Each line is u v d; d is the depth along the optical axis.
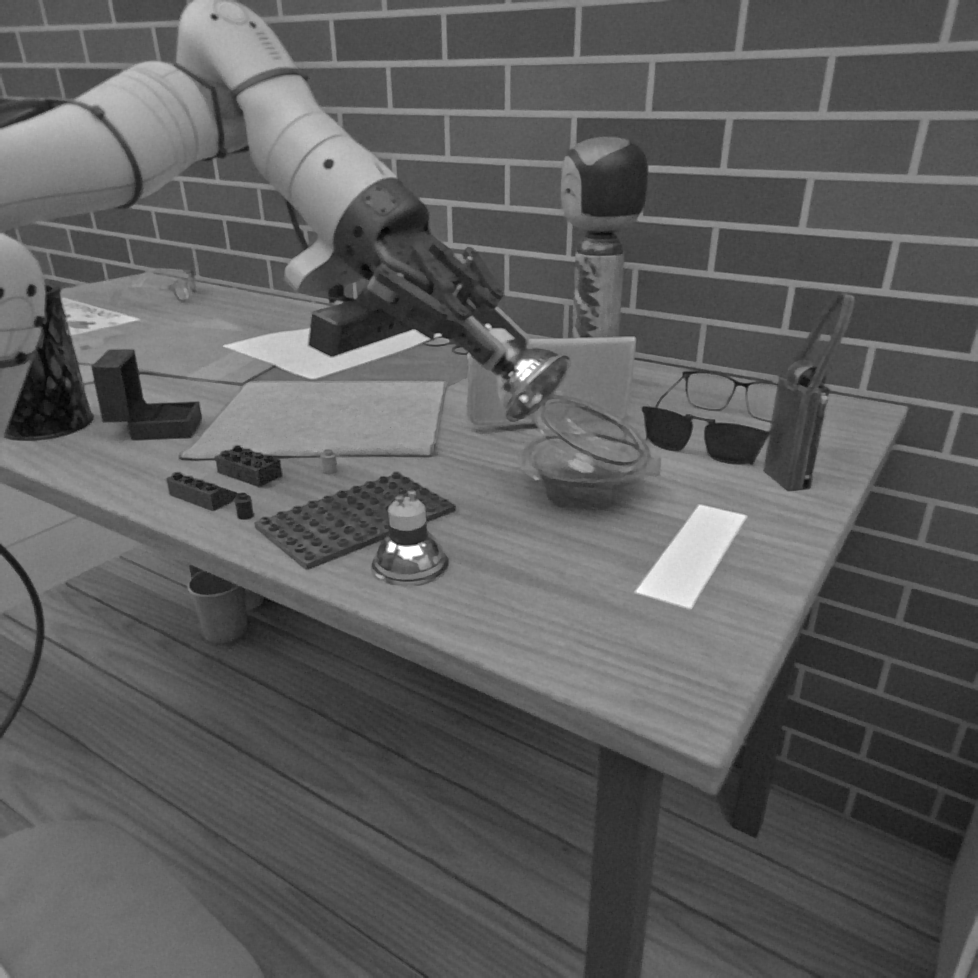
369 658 1.689
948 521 1.057
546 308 1.263
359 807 1.344
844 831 1.300
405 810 1.337
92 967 0.805
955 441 1.016
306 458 0.868
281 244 1.527
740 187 1.038
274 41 0.630
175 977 0.795
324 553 0.679
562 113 1.130
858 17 0.906
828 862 1.250
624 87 1.070
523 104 1.156
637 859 0.622
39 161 0.510
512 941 1.136
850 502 0.771
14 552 2.109
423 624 0.600
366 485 0.788
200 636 1.762
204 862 1.254
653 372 1.121
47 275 2.008
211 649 1.721
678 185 1.080
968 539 1.053
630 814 0.607
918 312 0.983
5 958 0.816
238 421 0.959
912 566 1.105
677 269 1.124
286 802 1.355
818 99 0.955
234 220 1.572
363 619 0.614
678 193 1.084
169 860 1.259
